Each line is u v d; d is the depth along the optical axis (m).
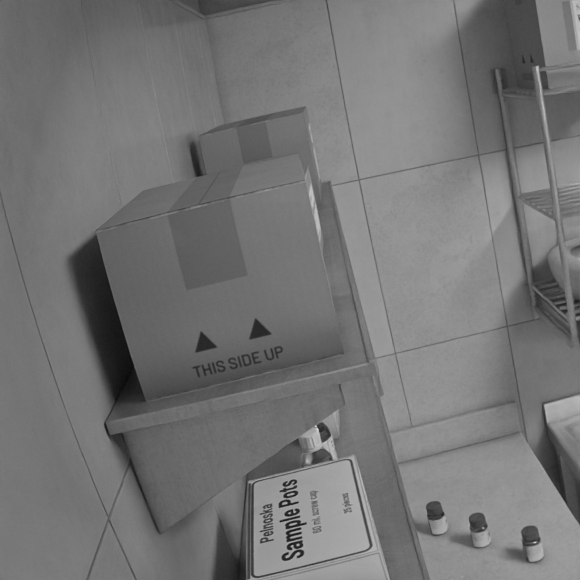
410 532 0.876
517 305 2.014
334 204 1.253
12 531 0.337
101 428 0.524
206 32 1.639
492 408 2.047
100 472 0.497
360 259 1.878
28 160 0.478
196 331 0.558
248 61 1.698
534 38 1.616
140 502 0.566
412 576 0.794
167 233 0.537
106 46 0.741
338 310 0.710
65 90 0.584
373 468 1.035
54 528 0.391
